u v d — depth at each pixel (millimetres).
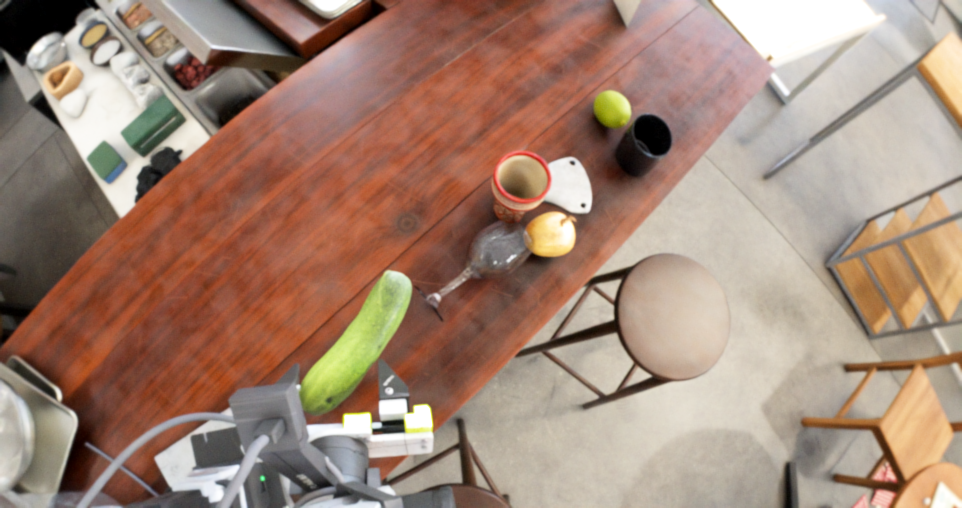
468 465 1072
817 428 1633
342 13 782
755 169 1896
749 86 768
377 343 426
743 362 1699
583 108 744
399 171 714
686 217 1835
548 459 1624
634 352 953
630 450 1629
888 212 1677
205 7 780
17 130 1949
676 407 1663
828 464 1596
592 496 1593
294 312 665
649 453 1625
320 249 686
